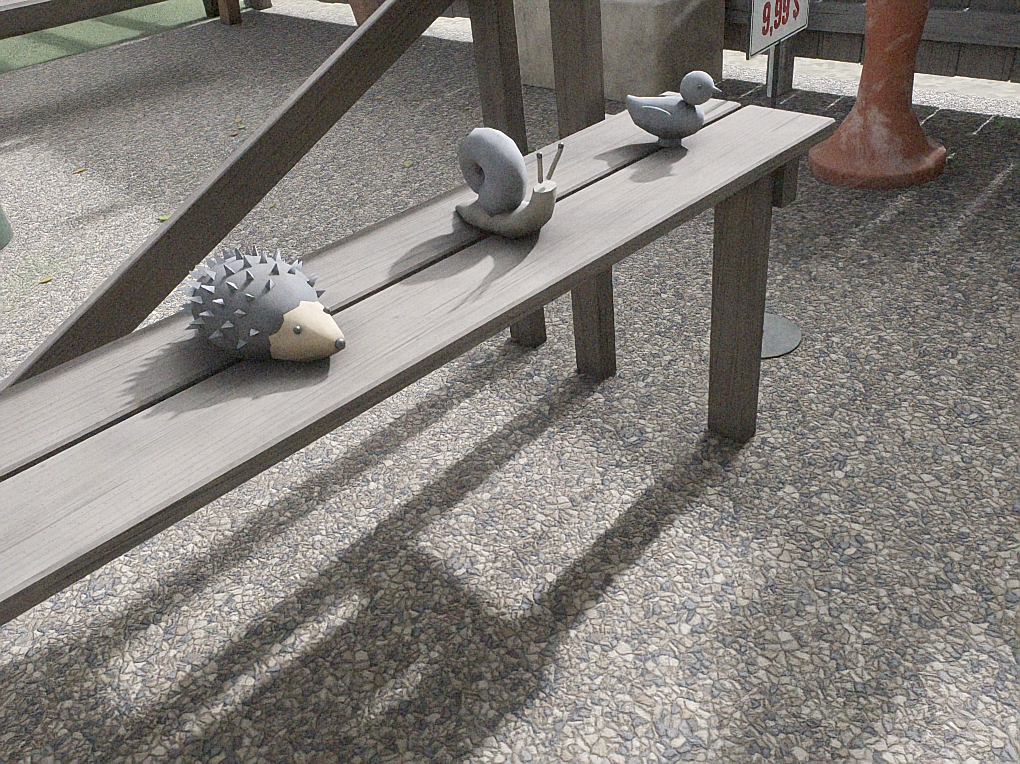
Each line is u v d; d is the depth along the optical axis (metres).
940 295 1.504
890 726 0.856
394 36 1.161
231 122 2.920
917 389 1.294
